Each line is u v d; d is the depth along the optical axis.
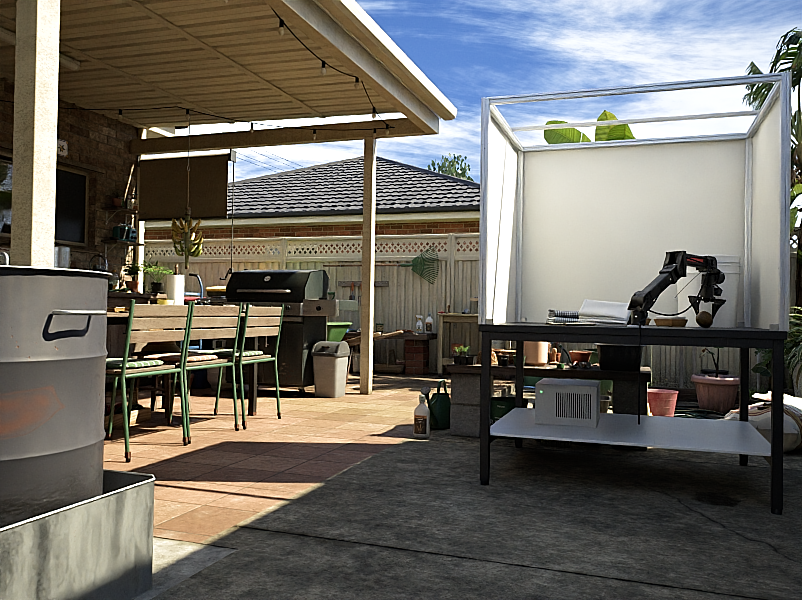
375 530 2.479
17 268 1.579
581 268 3.992
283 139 6.784
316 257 9.426
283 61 5.298
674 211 3.839
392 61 4.899
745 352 3.667
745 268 3.692
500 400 4.507
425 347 8.555
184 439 3.934
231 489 3.007
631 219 3.910
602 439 3.061
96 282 1.777
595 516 2.698
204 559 2.167
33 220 2.207
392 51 4.799
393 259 9.052
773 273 3.068
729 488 3.174
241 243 9.851
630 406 4.029
